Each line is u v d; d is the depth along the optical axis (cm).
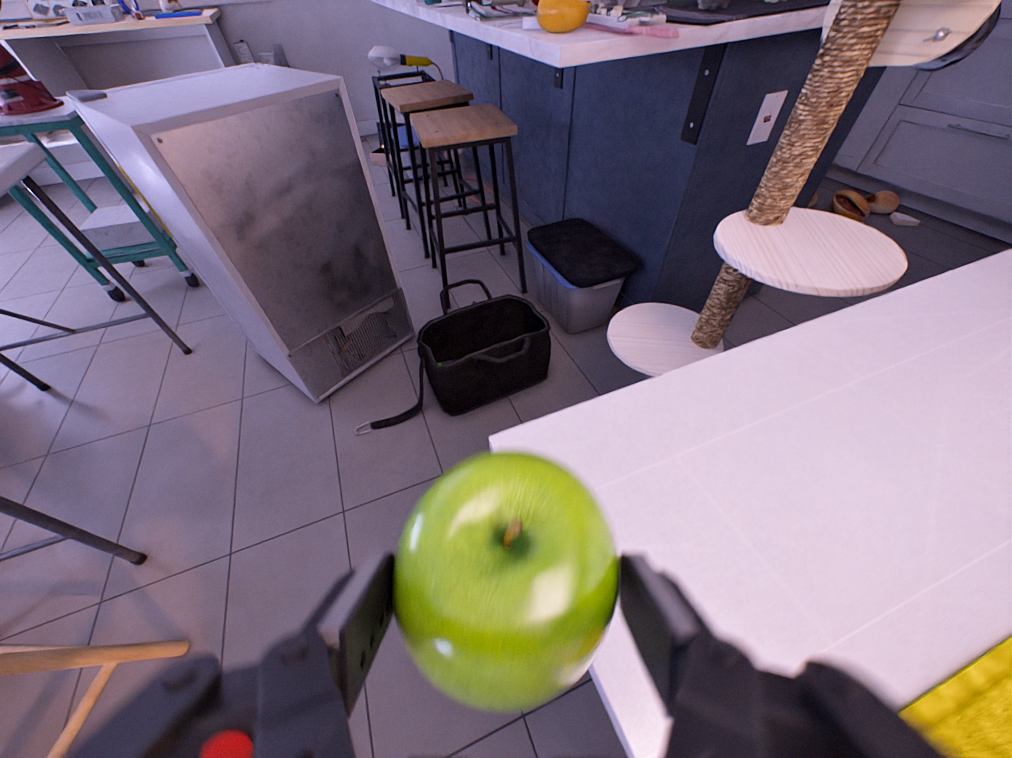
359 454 122.9
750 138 109.1
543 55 77.6
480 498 11.4
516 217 151.9
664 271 135.5
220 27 276.4
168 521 110.9
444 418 130.9
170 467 123.0
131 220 172.5
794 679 7.7
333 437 127.9
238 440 128.9
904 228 198.3
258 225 95.9
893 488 29.8
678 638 8.5
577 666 9.8
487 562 10.8
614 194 145.6
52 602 98.1
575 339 154.4
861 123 215.0
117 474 122.3
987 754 20.0
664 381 38.1
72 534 87.6
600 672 23.1
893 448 32.1
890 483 30.1
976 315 42.3
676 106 108.6
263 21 281.8
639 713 21.8
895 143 204.8
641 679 22.8
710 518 28.9
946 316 42.4
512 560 10.6
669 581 11.0
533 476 11.7
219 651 89.2
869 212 198.8
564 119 159.3
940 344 39.7
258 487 116.8
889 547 27.0
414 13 148.4
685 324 105.6
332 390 138.2
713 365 39.2
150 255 177.4
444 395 121.5
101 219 174.5
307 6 284.7
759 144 112.4
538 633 9.4
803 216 76.1
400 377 144.9
